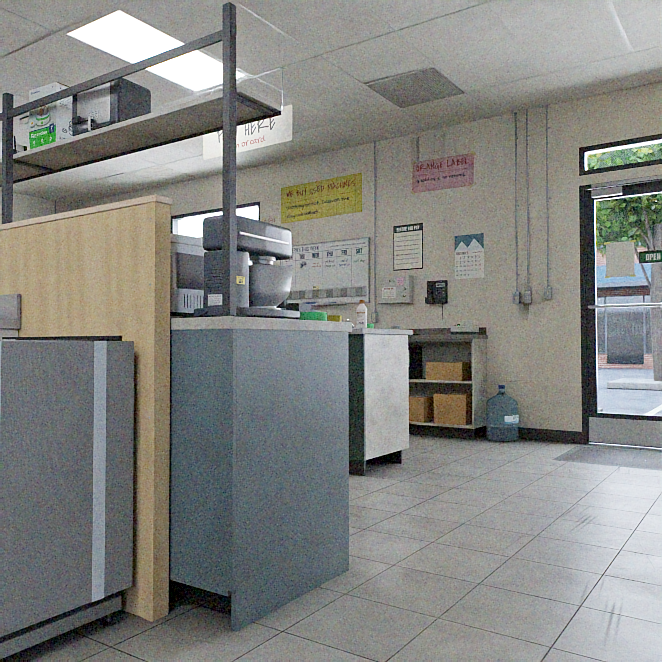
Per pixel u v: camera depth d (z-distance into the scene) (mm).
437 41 4317
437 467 4261
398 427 4334
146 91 2352
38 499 1669
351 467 4044
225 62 1882
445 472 4094
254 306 2151
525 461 4476
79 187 8279
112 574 1852
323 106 5477
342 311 6605
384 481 3828
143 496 1940
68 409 1744
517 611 1967
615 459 4531
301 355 2111
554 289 5410
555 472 4092
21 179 2872
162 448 1940
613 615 1940
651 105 5026
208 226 2012
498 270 5686
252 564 1894
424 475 4001
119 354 1884
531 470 4157
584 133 5302
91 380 1805
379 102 5392
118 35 4243
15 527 1618
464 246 5867
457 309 5896
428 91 5160
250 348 1903
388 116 5724
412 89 5131
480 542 2648
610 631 1832
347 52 4475
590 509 3177
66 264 2184
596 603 2029
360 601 2043
